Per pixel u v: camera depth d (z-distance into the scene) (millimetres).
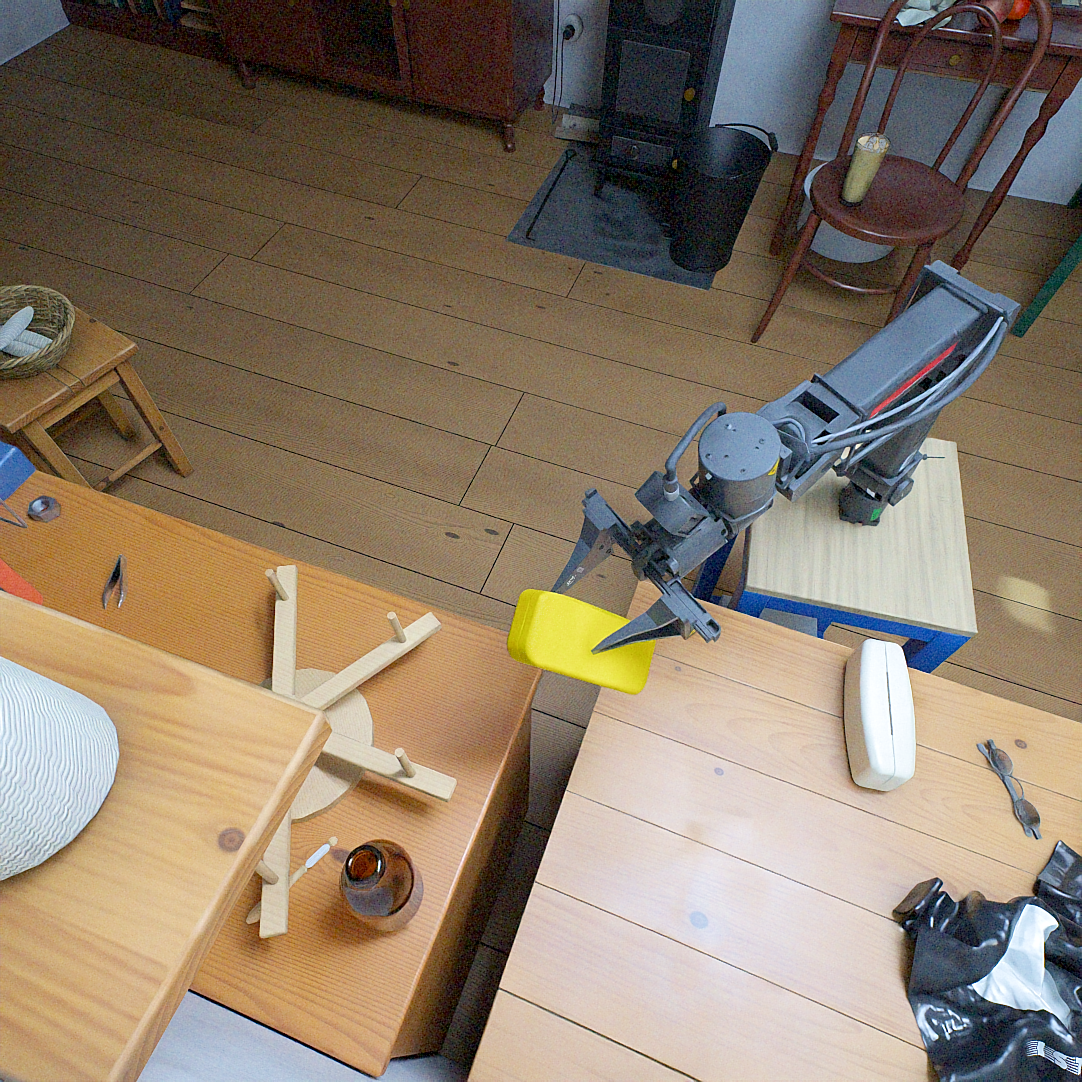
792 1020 743
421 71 2841
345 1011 688
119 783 328
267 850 695
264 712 347
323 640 894
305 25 2876
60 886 306
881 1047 733
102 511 993
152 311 2409
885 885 813
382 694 857
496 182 2872
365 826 776
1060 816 859
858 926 790
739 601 1060
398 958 711
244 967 705
